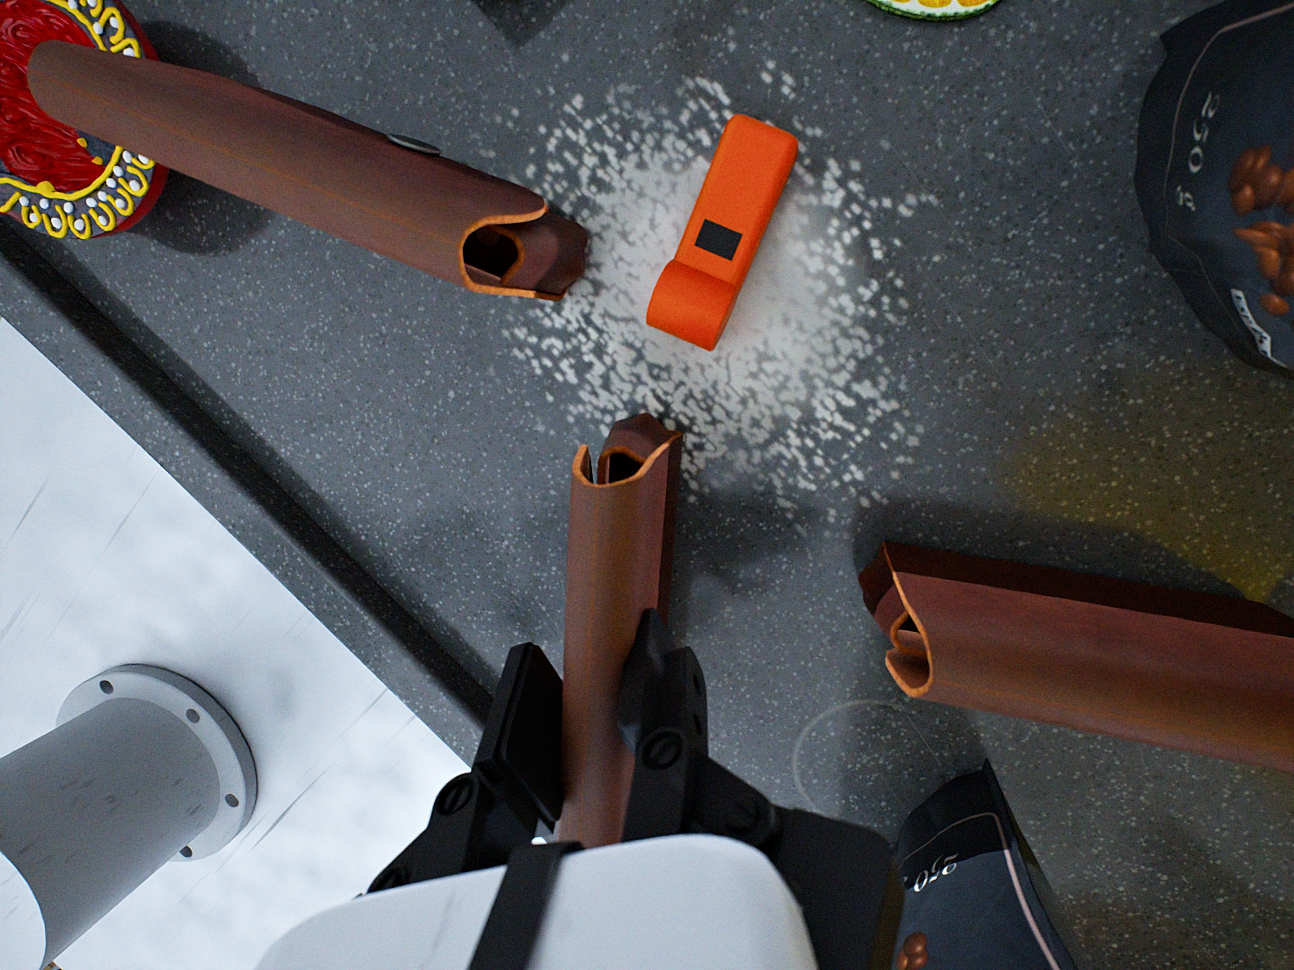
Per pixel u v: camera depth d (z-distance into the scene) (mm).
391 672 242
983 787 217
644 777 131
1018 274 187
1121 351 187
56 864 291
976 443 200
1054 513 200
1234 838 214
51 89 148
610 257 206
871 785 233
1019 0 172
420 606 250
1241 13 146
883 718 226
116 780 322
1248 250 140
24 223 213
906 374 199
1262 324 146
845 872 109
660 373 213
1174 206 157
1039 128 178
